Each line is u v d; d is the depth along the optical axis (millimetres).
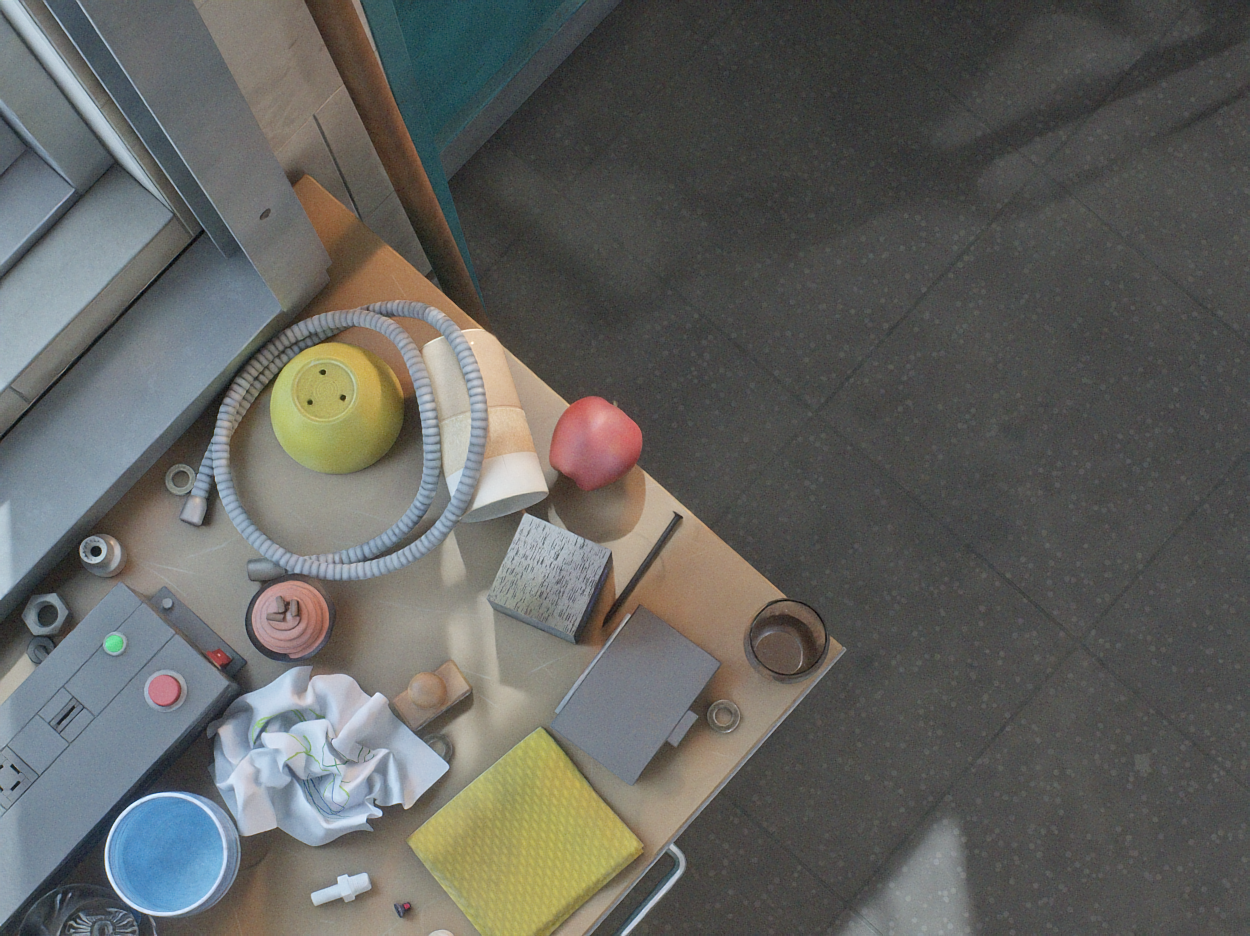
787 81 2819
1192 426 2741
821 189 2795
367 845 1725
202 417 1783
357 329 1794
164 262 1744
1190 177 2794
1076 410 2746
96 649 1690
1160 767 2672
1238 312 2765
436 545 1715
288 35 1620
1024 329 2763
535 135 2809
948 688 2690
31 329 1677
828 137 2806
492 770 1726
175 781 1735
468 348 1705
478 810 1714
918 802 2667
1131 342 2760
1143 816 2663
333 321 1764
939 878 2652
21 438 1730
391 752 1722
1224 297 2768
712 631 1751
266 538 1741
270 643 1703
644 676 1728
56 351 1699
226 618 1756
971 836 2660
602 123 2811
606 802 1730
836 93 2816
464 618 1754
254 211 1532
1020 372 2754
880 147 2804
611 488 1771
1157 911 2644
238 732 1723
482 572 1760
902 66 2821
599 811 1718
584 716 1723
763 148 2805
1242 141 2802
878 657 2697
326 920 1716
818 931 2643
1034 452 2737
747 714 1740
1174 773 2671
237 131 1407
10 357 1673
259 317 1745
